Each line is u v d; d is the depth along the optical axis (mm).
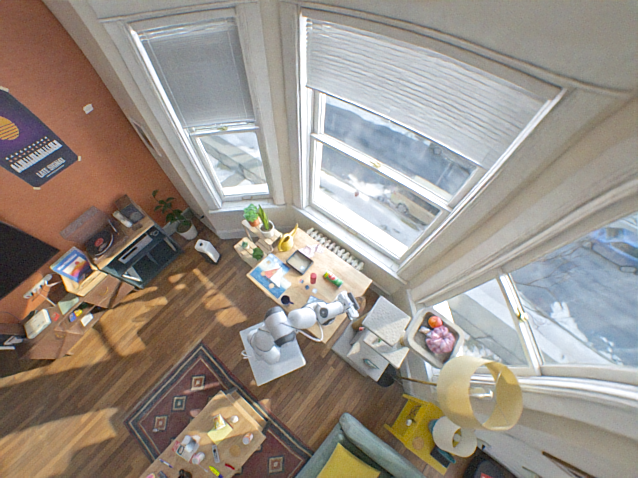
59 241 1795
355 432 1475
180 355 2241
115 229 1999
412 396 2028
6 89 1065
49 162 1415
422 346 1149
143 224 2161
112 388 2037
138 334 2326
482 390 867
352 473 1369
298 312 1096
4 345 1580
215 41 1037
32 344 1689
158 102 1253
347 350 2261
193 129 1623
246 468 1765
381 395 2084
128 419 1903
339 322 1727
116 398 1993
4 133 1144
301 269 1933
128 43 927
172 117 1384
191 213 3051
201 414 1638
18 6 973
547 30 158
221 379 2140
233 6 886
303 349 2300
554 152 647
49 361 2111
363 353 1894
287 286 1862
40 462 1675
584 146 561
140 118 1408
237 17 1012
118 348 2240
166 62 1081
